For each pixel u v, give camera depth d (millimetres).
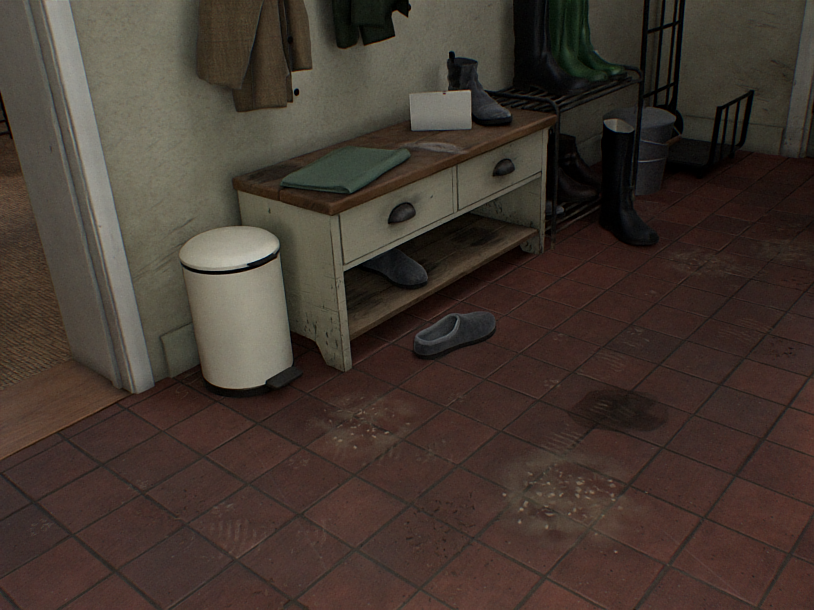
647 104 3879
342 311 2030
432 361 2131
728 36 3543
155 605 1427
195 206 2054
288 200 1961
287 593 1436
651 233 2721
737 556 1461
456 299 2455
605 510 1584
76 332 2149
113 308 1950
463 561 1484
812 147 3489
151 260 1996
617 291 2447
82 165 1789
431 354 2128
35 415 1982
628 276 2537
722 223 2896
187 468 1773
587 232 2882
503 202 2733
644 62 3316
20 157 1972
